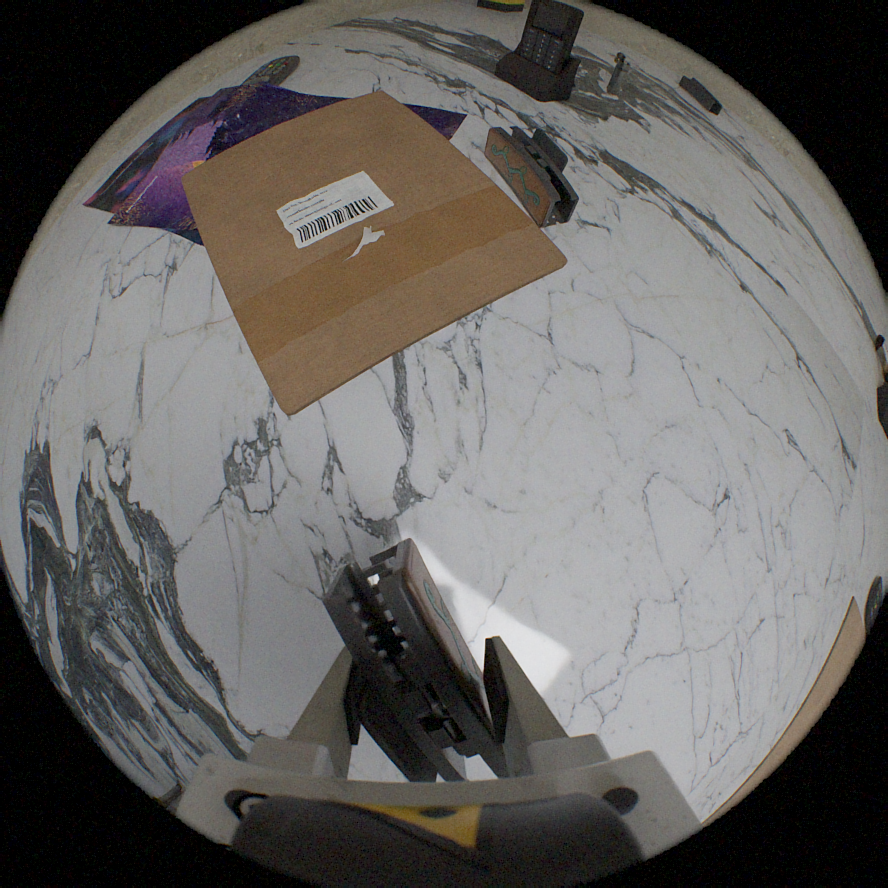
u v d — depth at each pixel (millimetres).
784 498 250
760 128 414
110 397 230
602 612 224
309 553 220
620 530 236
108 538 208
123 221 261
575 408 252
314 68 337
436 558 225
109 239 262
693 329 276
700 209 314
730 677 216
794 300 302
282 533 221
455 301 258
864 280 365
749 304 290
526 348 259
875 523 256
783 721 204
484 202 282
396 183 280
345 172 281
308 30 372
